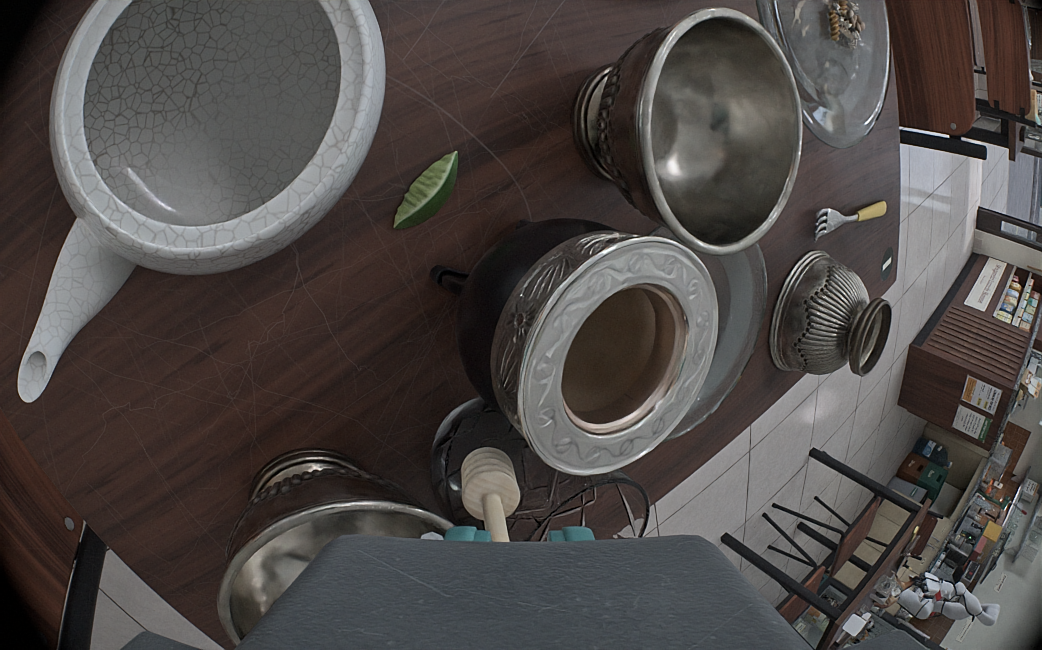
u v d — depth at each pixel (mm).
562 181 276
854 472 2238
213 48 158
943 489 4217
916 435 4214
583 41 253
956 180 2873
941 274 3112
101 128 138
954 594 1637
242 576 199
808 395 2210
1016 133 1097
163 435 201
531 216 273
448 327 269
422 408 275
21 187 130
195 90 161
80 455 175
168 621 926
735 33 220
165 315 188
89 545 232
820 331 400
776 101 247
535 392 175
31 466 205
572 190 281
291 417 236
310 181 139
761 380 453
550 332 170
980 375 2535
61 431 167
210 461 218
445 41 217
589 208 291
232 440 222
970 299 3165
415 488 289
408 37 207
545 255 187
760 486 2247
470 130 240
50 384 160
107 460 185
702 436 428
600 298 177
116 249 122
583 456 198
